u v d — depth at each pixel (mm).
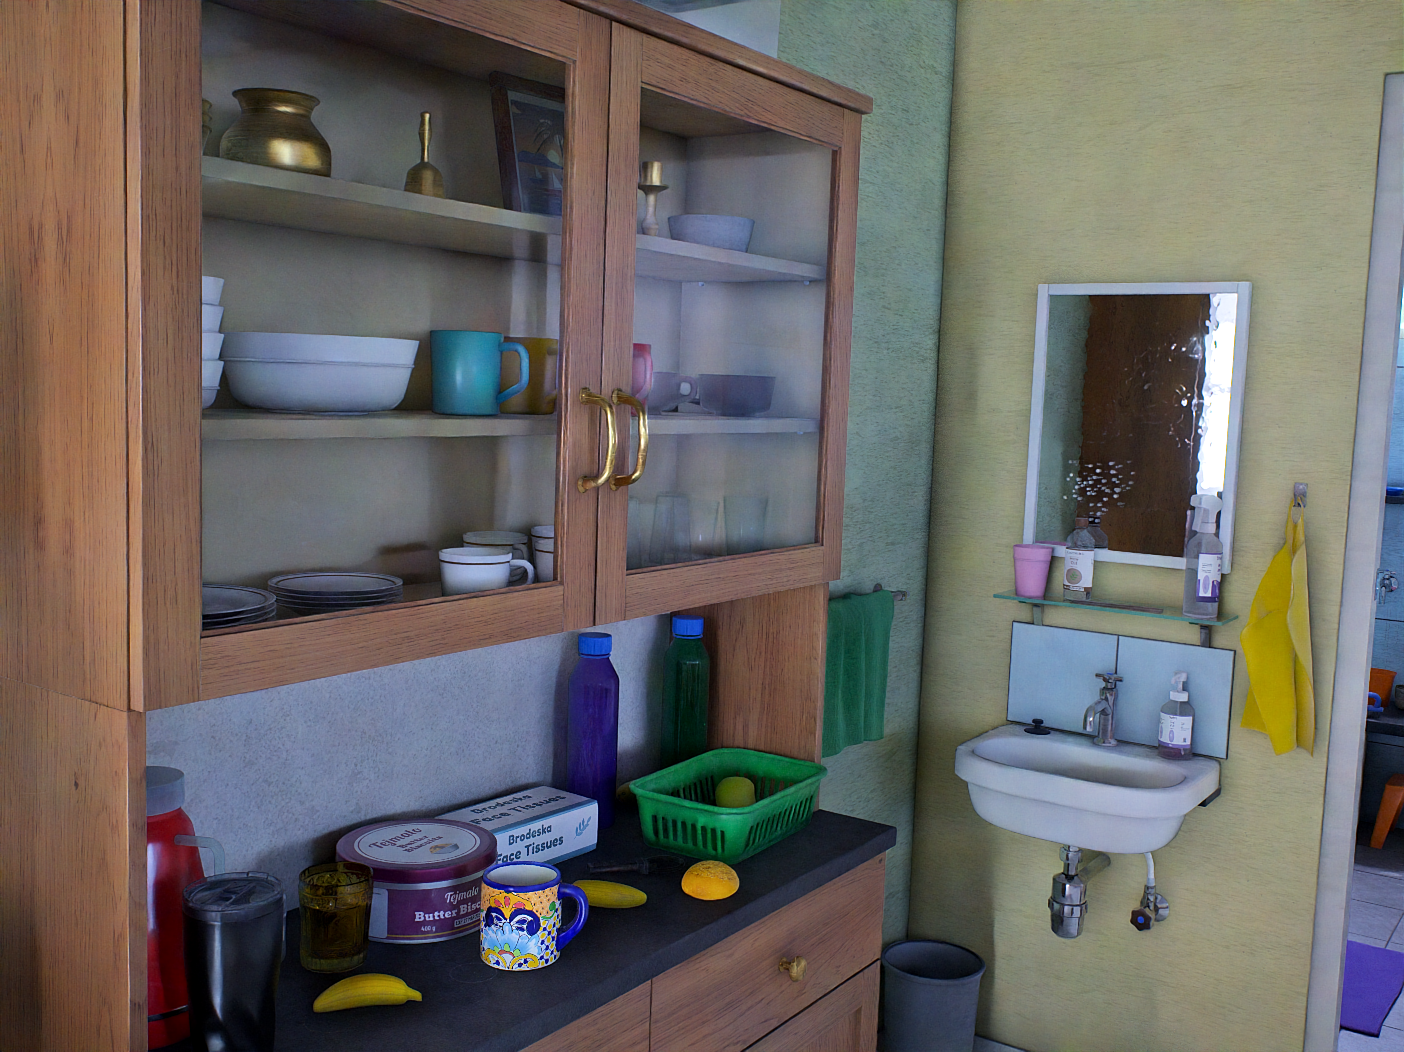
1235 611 2704
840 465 2063
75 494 1172
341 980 1417
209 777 1558
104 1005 1197
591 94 1529
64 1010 1234
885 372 2837
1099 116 2794
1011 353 2932
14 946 1277
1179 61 2698
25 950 1266
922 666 3099
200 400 1162
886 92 2736
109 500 1144
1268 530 2660
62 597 1194
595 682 2117
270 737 1623
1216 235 2680
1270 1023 2716
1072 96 2823
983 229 2950
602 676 2130
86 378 1152
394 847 1646
